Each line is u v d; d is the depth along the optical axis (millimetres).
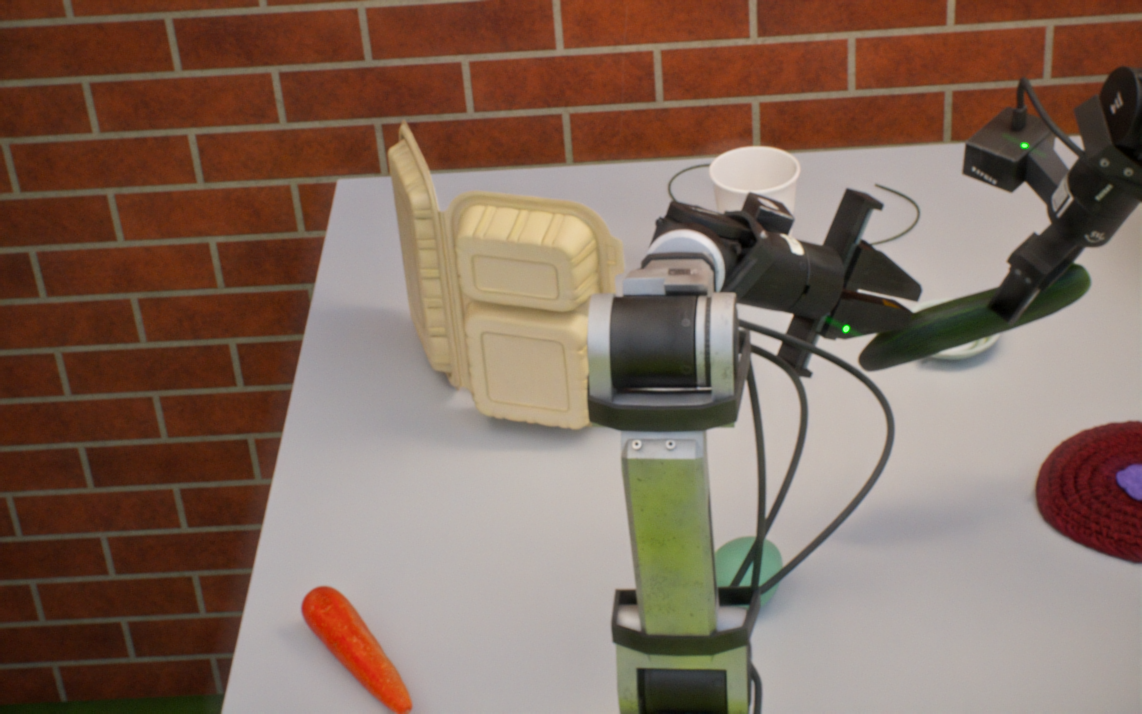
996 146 1675
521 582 1840
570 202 1884
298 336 2718
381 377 2113
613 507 1916
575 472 1962
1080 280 1742
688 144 2552
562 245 1868
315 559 1888
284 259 2655
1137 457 1908
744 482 1931
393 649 1783
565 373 1944
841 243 1651
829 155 2409
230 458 2828
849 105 2518
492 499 1939
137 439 2814
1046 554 1820
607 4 2454
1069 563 1808
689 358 1323
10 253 2660
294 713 1729
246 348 2730
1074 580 1790
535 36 2478
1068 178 1656
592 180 2404
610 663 1748
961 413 1992
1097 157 1591
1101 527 1831
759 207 1687
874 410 2006
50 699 3073
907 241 2247
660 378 1334
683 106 2524
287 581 1866
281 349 2730
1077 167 1644
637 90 2514
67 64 2513
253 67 2509
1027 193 2308
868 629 1759
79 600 2970
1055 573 1799
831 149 2551
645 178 2399
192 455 2827
